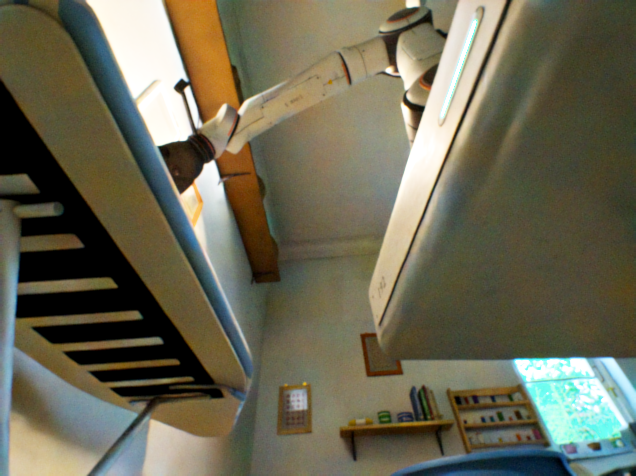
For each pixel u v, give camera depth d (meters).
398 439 2.235
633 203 0.150
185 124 1.484
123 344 0.532
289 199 3.162
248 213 2.172
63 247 0.374
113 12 0.995
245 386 0.679
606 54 0.105
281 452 2.222
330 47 2.261
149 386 0.652
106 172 0.308
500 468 0.900
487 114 0.127
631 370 2.464
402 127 2.692
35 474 0.614
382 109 2.579
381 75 2.402
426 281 0.190
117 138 0.285
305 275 3.384
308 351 2.752
